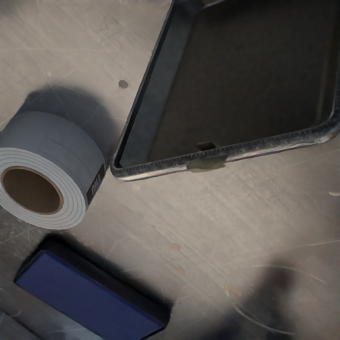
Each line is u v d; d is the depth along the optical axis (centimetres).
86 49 30.4
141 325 46.1
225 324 44.3
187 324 46.2
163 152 19.7
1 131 37.6
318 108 16.7
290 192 32.4
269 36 20.3
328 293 37.4
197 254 39.4
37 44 31.3
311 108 16.9
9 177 36.3
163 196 36.4
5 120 36.7
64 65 31.7
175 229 38.3
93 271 44.3
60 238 44.0
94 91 32.3
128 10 27.8
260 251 36.8
